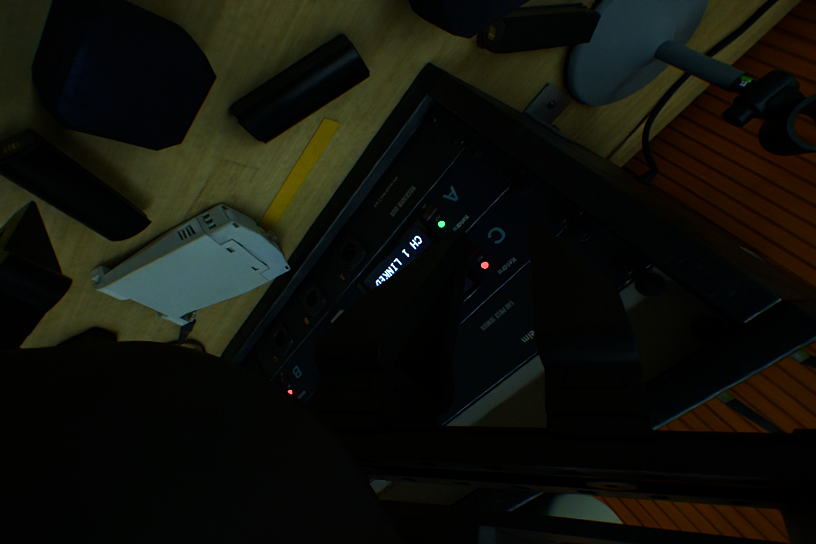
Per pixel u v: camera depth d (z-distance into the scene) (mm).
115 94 185
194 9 209
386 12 252
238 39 228
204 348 427
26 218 181
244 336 423
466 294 276
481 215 272
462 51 296
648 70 373
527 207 253
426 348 154
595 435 92
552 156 232
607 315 100
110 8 172
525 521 72
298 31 238
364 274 337
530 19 276
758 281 177
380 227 328
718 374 183
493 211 267
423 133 304
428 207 298
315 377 371
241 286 347
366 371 122
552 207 243
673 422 499
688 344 200
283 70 251
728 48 434
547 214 245
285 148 293
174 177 273
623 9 312
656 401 198
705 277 187
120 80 182
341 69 243
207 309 386
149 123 201
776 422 442
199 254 301
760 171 456
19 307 144
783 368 440
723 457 82
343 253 354
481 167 273
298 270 373
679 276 194
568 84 359
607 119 436
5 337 135
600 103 390
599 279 114
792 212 439
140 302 311
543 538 81
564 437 96
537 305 112
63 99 180
